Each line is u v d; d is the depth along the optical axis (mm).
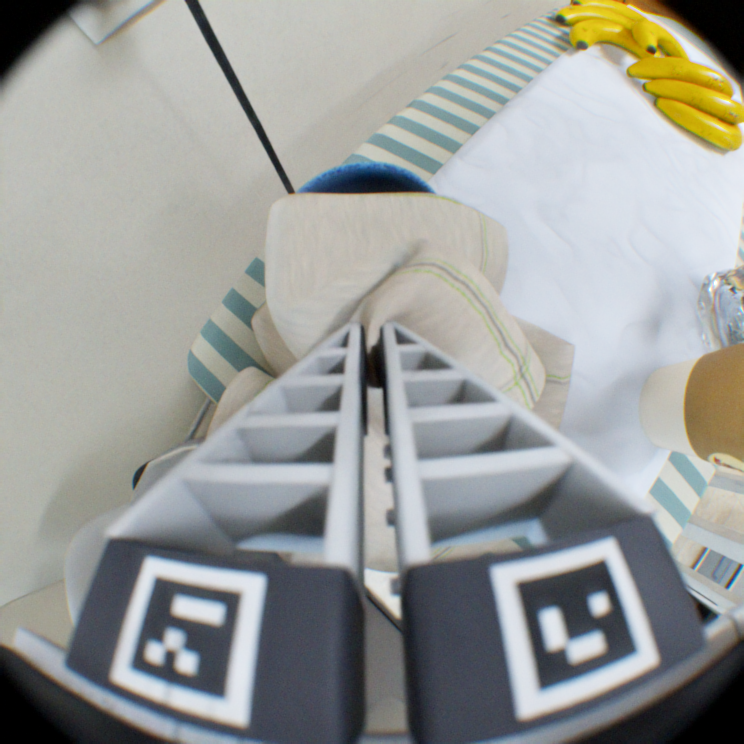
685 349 164
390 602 1005
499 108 199
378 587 1016
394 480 56
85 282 186
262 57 168
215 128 194
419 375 70
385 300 89
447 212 129
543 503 53
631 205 177
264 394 66
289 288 117
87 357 228
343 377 71
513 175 190
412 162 203
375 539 139
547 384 164
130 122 134
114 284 214
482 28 303
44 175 107
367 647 150
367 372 99
